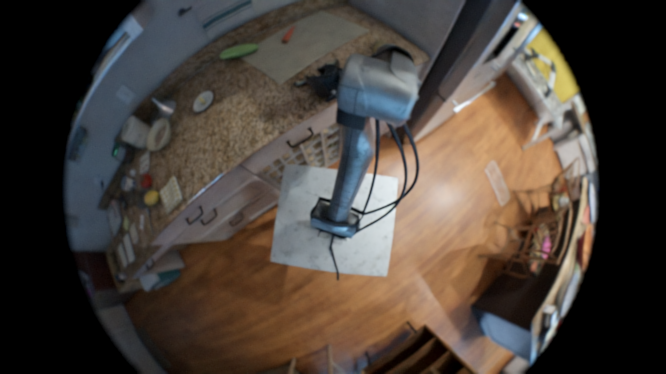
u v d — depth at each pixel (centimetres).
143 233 53.7
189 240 86.3
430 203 144.7
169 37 40.8
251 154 59.8
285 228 58.0
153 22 27.5
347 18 71.5
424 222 142.1
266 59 65.7
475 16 33.0
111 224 66.9
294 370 115.8
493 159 150.7
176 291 132.5
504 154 151.7
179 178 57.5
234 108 61.8
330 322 129.1
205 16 41.2
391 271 136.0
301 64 64.3
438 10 42.0
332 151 128.6
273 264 138.8
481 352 109.8
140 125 52.9
